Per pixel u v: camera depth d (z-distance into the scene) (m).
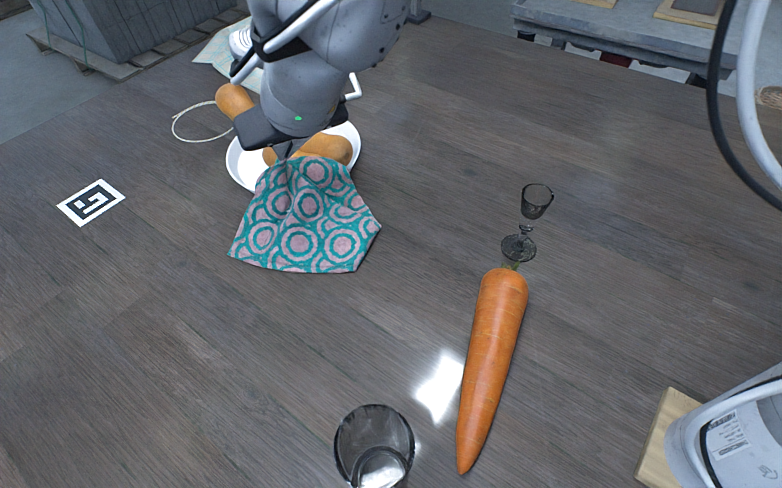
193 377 0.509
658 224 0.624
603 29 1.104
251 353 0.525
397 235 0.634
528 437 0.450
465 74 0.906
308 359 0.517
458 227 0.638
